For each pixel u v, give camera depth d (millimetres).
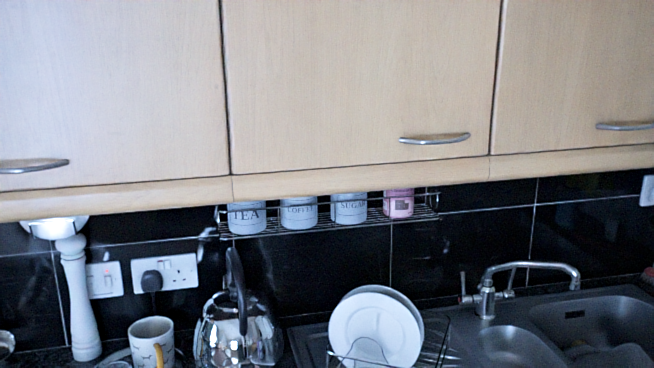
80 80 977
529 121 1186
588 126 1220
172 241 1428
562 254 1700
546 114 1190
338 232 1520
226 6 992
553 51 1151
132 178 1045
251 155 1080
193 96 1025
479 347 1432
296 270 1527
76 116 993
